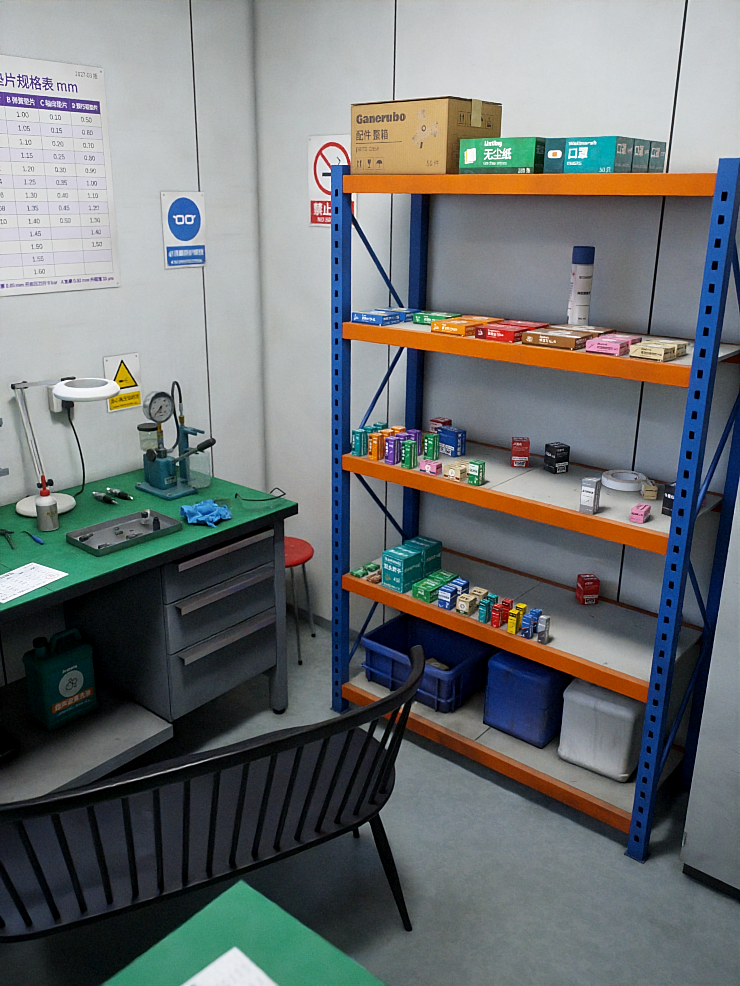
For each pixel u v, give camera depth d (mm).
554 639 2601
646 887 2409
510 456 2887
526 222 2742
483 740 2850
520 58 2625
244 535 2831
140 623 2766
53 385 2943
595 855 2524
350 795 2151
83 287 2951
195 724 3127
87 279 2957
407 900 2356
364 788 2045
